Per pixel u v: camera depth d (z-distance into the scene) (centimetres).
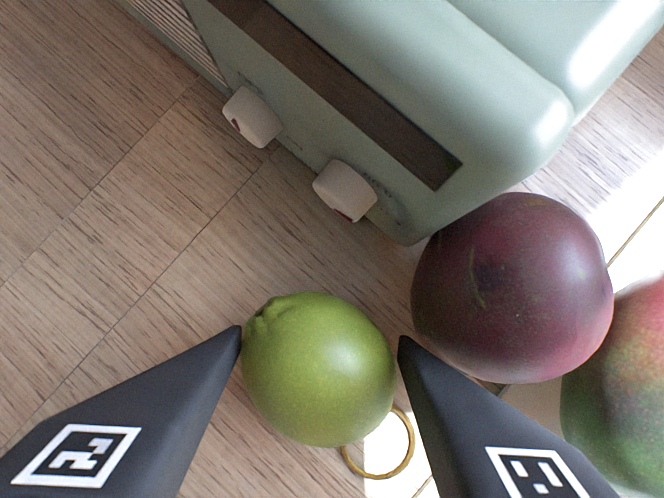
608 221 20.6
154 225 21.0
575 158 20.9
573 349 12.3
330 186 14.3
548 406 19.4
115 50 22.0
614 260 20.0
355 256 20.7
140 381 12.0
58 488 8.0
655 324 12.9
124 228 21.0
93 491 8.0
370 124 9.6
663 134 20.9
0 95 21.9
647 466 12.6
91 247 21.0
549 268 11.8
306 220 20.9
